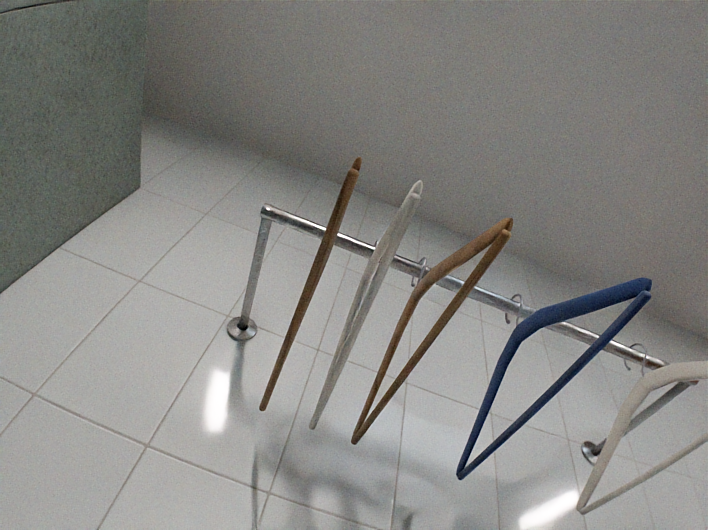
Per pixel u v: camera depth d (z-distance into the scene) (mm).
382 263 398
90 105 726
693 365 532
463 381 889
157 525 498
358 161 352
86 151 769
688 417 1052
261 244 657
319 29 1142
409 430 748
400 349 901
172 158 1198
